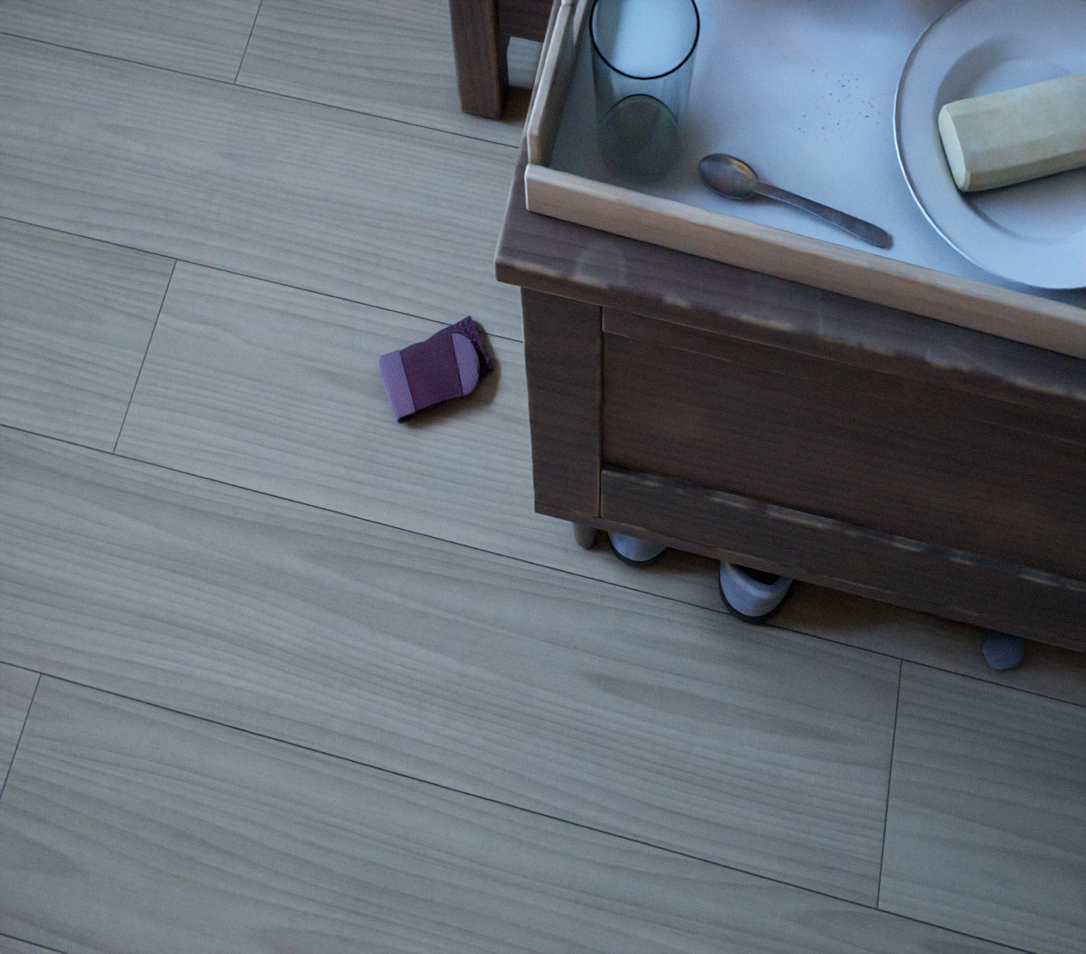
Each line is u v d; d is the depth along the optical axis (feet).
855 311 3.083
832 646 4.383
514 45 5.268
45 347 4.841
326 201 5.033
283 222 5.005
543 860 4.164
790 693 4.332
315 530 4.568
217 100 5.207
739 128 3.236
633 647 4.397
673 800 4.220
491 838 4.191
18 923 4.133
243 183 5.070
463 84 5.035
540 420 3.794
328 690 4.370
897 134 3.151
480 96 5.060
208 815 4.236
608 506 4.060
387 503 4.597
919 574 3.905
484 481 4.617
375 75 5.232
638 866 4.151
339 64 5.255
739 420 3.596
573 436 3.814
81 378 4.793
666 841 4.176
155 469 4.661
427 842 4.191
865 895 4.105
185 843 4.207
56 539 4.578
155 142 5.145
